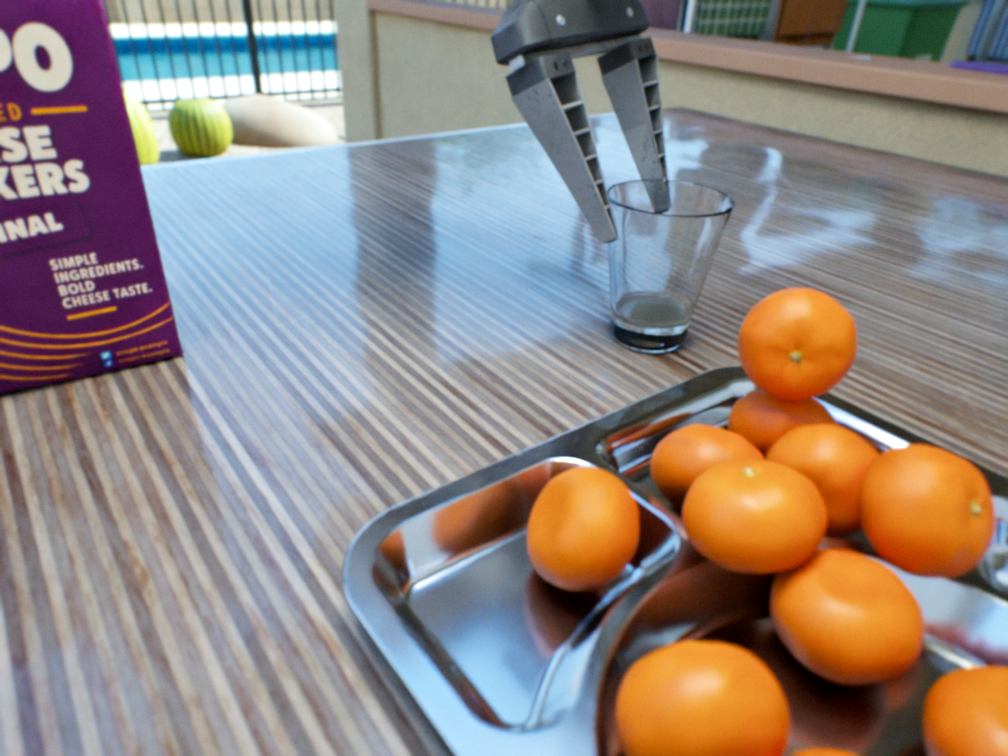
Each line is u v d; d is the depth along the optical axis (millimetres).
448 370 467
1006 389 469
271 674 269
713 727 205
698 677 211
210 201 754
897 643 250
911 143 1224
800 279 621
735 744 205
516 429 411
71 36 361
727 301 576
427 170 891
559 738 225
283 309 537
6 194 375
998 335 537
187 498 352
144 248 425
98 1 361
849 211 795
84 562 314
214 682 265
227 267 603
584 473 297
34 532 329
